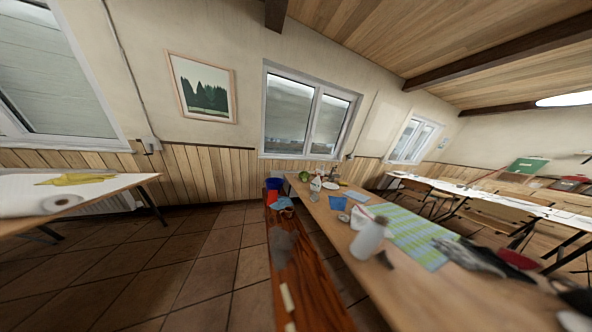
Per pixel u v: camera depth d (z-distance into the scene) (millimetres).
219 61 905
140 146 991
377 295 323
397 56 1174
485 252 502
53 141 880
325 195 920
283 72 1140
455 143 2706
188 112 978
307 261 596
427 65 1246
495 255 475
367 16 849
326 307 435
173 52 799
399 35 961
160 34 761
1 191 565
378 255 443
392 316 285
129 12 690
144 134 963
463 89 1601
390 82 1479
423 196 1739
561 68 1102
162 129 985
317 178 930
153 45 772
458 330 274
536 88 1418
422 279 377
